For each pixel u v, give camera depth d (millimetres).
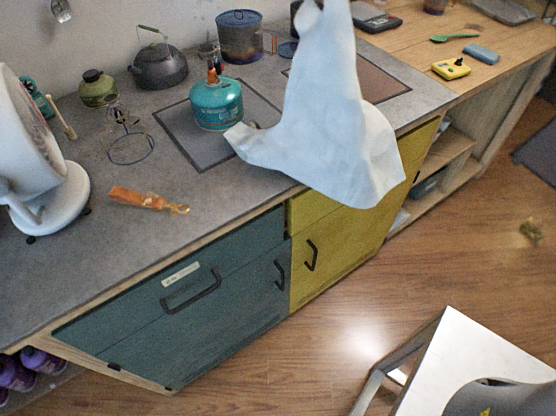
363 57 811
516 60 841
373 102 691
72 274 453
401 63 801
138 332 601
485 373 534
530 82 1217
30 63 639
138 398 1082
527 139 1901
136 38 752
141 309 552
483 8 1029
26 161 375
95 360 609
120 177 568
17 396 939
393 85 733
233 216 514
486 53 822
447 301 1292
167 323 647
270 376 1134
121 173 574
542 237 1468
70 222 499
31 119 400
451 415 474
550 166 1759
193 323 724
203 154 597
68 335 474
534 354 1144
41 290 437
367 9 960
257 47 768
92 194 545
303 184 573
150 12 728
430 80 754
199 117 619
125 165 586
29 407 1036
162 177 566
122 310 519
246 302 830
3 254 472
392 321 1248
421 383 530
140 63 696
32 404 1044
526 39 941
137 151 608
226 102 590
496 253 1421
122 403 1070
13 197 381
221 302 735
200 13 803
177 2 749
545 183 1682
